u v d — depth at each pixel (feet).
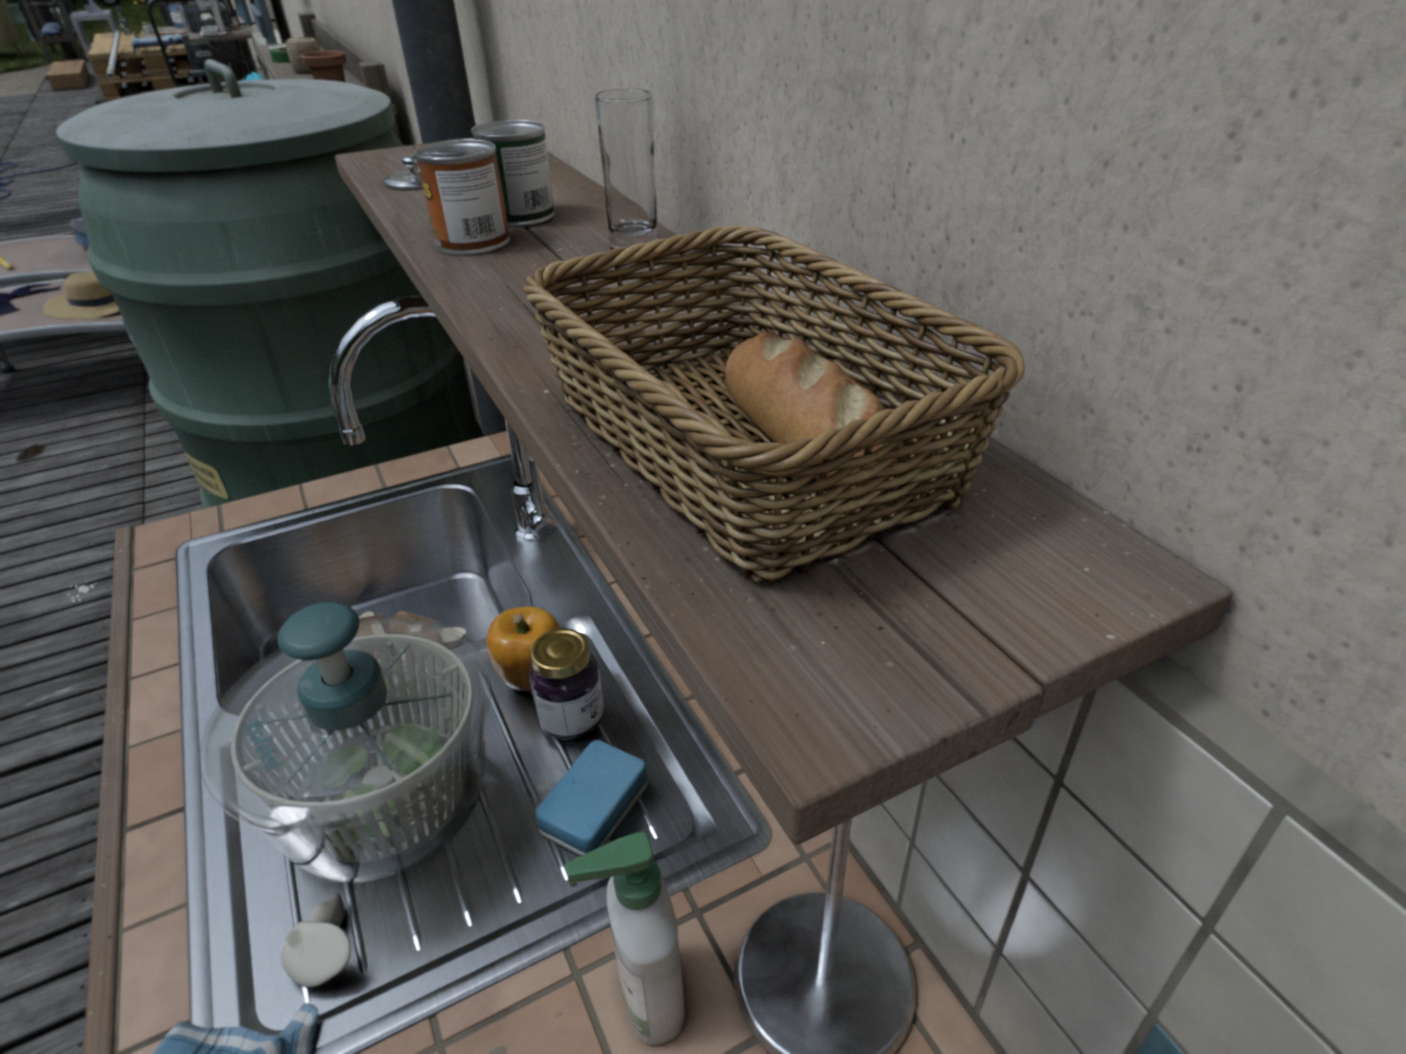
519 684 3.095
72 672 7.444
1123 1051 1.728
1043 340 1.481
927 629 1.228
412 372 5.002
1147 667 1.427
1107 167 1.276
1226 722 1.332
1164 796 1.420
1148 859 1.498
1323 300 1.067
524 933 2.429
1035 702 1.142
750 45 2.009
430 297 2.350
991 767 1.838
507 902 2.526
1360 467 1.086
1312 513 1.157
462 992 2.300
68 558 8.699
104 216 4.191
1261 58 1.049
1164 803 1.425
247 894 2.567
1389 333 1.014
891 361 1.566
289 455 4.844
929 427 1.232
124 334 13.127
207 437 4.792
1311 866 1.213
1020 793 1.773
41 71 32.708
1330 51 0.984
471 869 2.613
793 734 1.082
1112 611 1.253
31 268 12.326
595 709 2.966
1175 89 1.153
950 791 2.027
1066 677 1.168
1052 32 1.292
